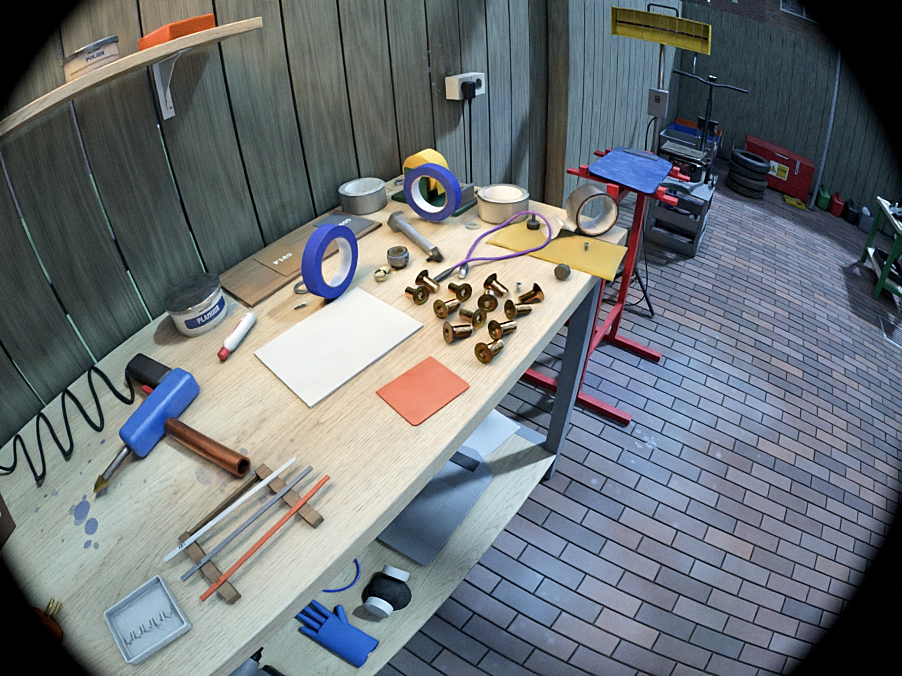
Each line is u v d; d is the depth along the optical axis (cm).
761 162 306.6
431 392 53.6
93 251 55.9
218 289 64.9
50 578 30.8
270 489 44.1
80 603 29.6
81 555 34.6
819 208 313.2
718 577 101.9
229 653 29.3
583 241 79.0
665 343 184.1
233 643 30.2
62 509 39.0
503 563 118.4
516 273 72.1
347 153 94.4
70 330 56.2
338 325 63.9
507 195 89.6
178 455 47.3
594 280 73.3
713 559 107.2
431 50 99.0
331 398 54.0
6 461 43.4
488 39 114.1
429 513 115.4
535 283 65.0
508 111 139.0
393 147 105.1
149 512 40.7
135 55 36.2
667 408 156.8
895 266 202.4
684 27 115.5
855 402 140.7
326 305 68.6
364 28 80.3
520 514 130.9
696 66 347.2
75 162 46.9
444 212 83.3
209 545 38.4
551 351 185.6
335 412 52.3
